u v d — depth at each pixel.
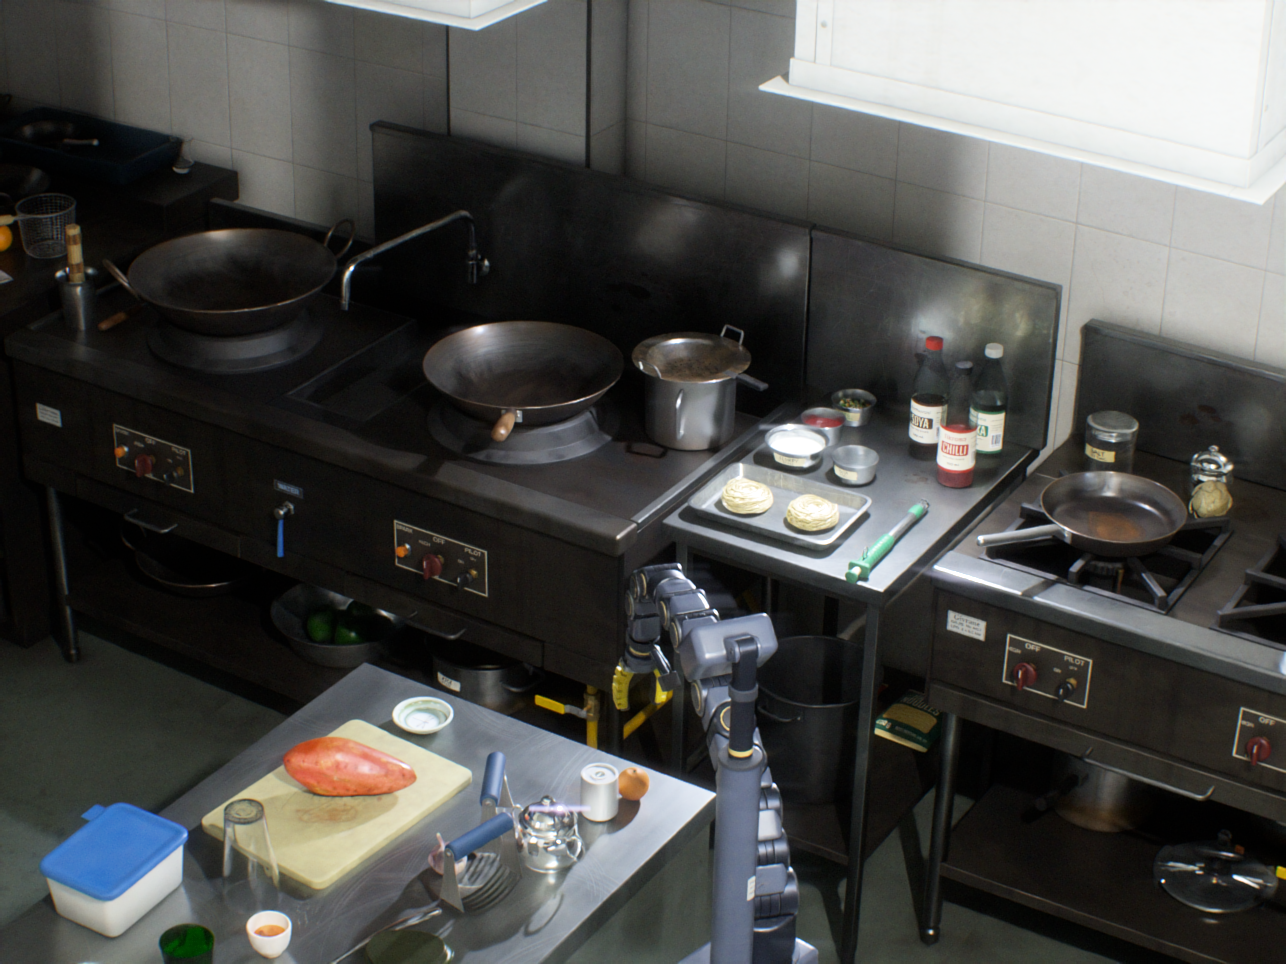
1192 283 4.640
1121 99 2.413
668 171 5.197
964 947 4.781
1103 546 4.318
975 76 2.492
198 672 5.614
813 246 4.842
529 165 5.131
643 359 4.793
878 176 4.924
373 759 3.598
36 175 5.796
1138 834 4.772
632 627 3.452
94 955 3.291
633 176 5.252
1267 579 4.293
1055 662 4.306
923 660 5.363
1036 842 4.747
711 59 5.022
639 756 5.026
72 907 3.332
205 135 5.891
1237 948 4.448
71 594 5.543
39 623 5.692
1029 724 4.383
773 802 3.014
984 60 2.479
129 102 5.989
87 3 5.931
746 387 5.074
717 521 4.468
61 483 5.314
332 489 4.855
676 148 5.162
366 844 3.523
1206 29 2.331
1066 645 4.280
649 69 5.115
